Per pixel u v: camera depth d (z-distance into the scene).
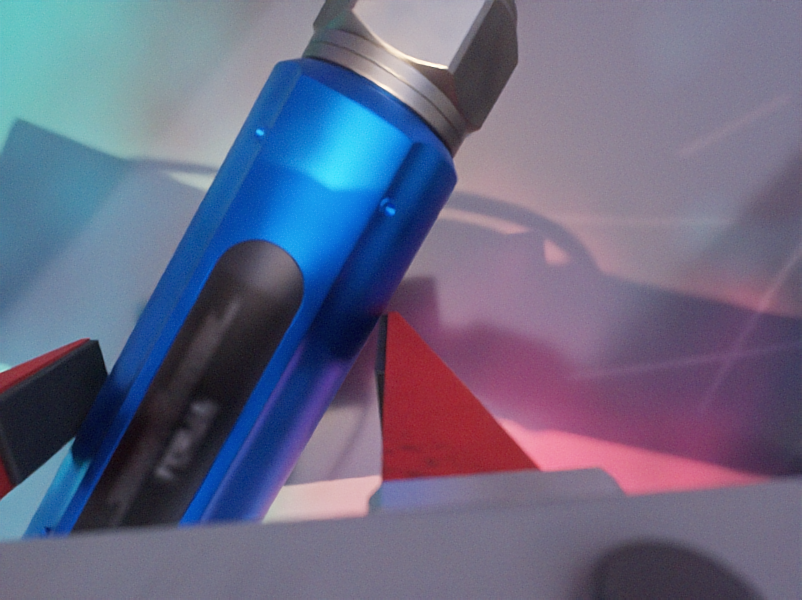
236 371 0.086
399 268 0.098
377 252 0.091
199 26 0.119
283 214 0.083
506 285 0.132
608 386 0.138
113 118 0.120
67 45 0.118
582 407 0.138
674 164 0.130
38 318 0.126
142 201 0.124
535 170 0.128
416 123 0.087
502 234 0.130
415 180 0.089
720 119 0.129
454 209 0.128
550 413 0.138
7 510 0.132
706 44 0.126
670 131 0.129
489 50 0.092
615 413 0.139
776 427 0.142
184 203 0.124
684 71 0.127
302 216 0.083
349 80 0.084
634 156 0.129
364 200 0.084
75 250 0.124
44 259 0.124
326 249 0.085
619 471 0.141
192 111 0.121
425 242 0.129
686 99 0.128
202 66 0.120
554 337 0.135
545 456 0.139
